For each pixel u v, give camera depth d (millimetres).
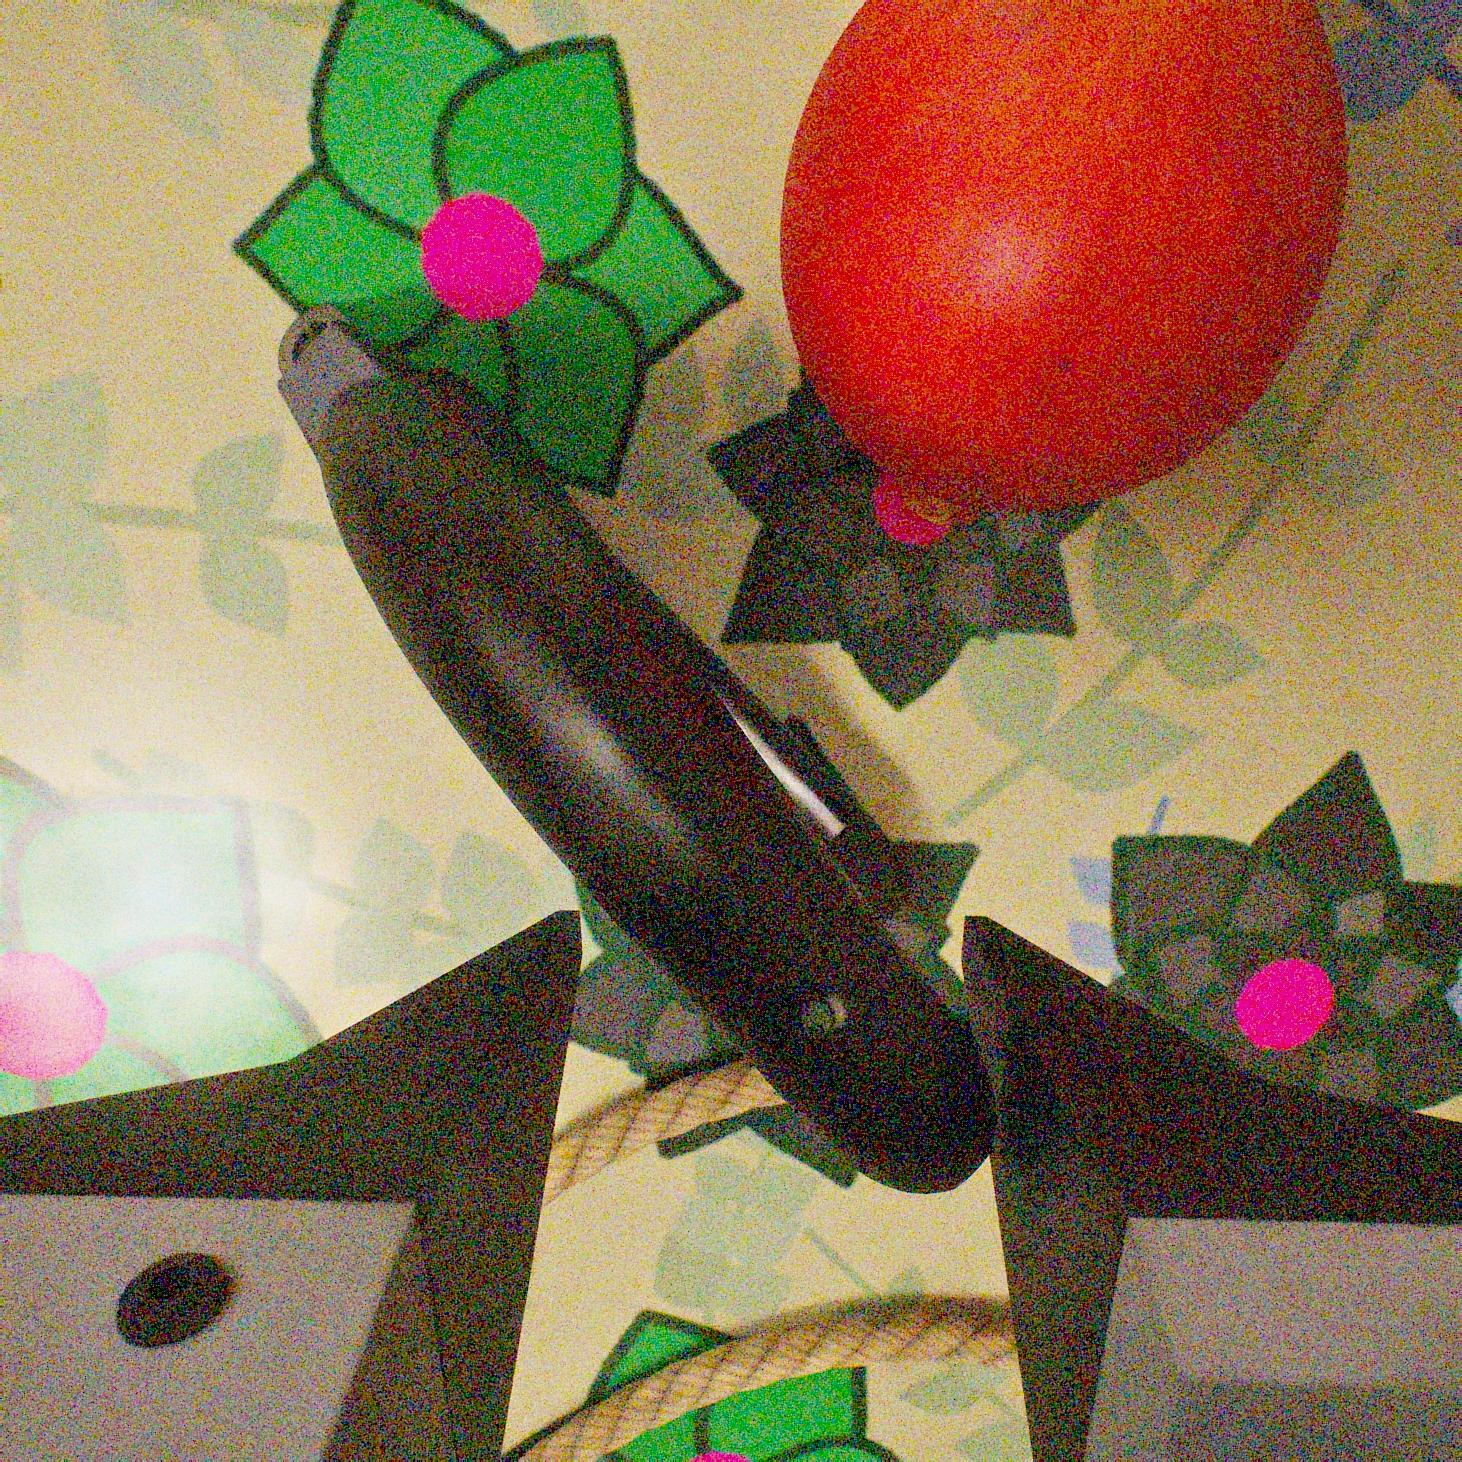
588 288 190
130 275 185
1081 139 122
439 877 214
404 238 186
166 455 192
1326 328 201
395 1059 96
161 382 189
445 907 215
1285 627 214
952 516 195
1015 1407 255
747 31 182
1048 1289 93
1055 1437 90
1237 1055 236
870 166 133
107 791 205
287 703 204
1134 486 160
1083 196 124
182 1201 74
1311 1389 63
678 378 195
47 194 181
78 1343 65
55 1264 70
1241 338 135
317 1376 63
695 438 198
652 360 194
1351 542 211
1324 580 212
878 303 138
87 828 207
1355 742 221
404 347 190
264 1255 71
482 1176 91
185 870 210
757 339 194
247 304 187
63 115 178
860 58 135
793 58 184
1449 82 192
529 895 216
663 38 182
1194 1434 65
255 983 216
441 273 188
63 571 195
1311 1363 64
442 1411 81
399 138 182
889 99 131
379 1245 71
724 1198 236
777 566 204
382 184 184
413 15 178
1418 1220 76
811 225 144
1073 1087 91
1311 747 221
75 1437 60
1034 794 219
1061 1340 88
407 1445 73
